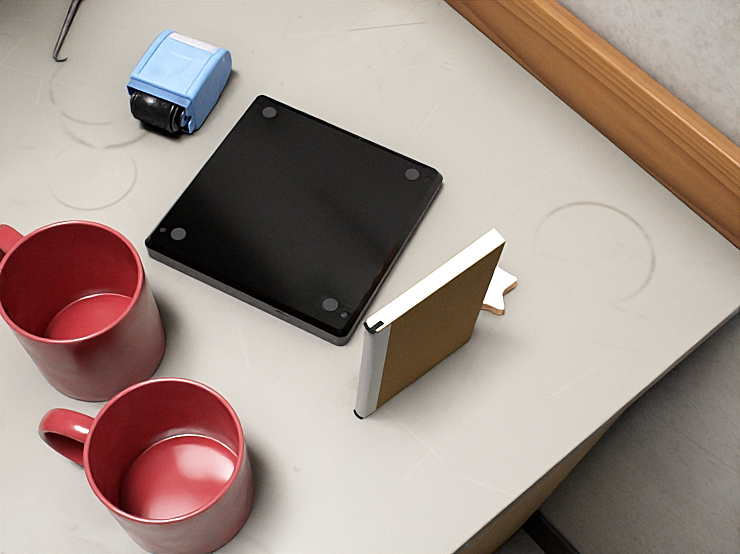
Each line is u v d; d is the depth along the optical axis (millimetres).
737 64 608
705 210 691
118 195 682
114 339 541
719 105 641
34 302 597
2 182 682
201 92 688
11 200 675
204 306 644
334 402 617
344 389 621
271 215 657
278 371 625
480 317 652
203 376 620
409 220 662
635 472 1073
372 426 610
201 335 634
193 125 701
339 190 670
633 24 658
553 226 690
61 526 570
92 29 753
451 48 764
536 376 633
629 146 714
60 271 600
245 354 629
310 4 778
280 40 758
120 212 675
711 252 687
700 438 919
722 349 805
